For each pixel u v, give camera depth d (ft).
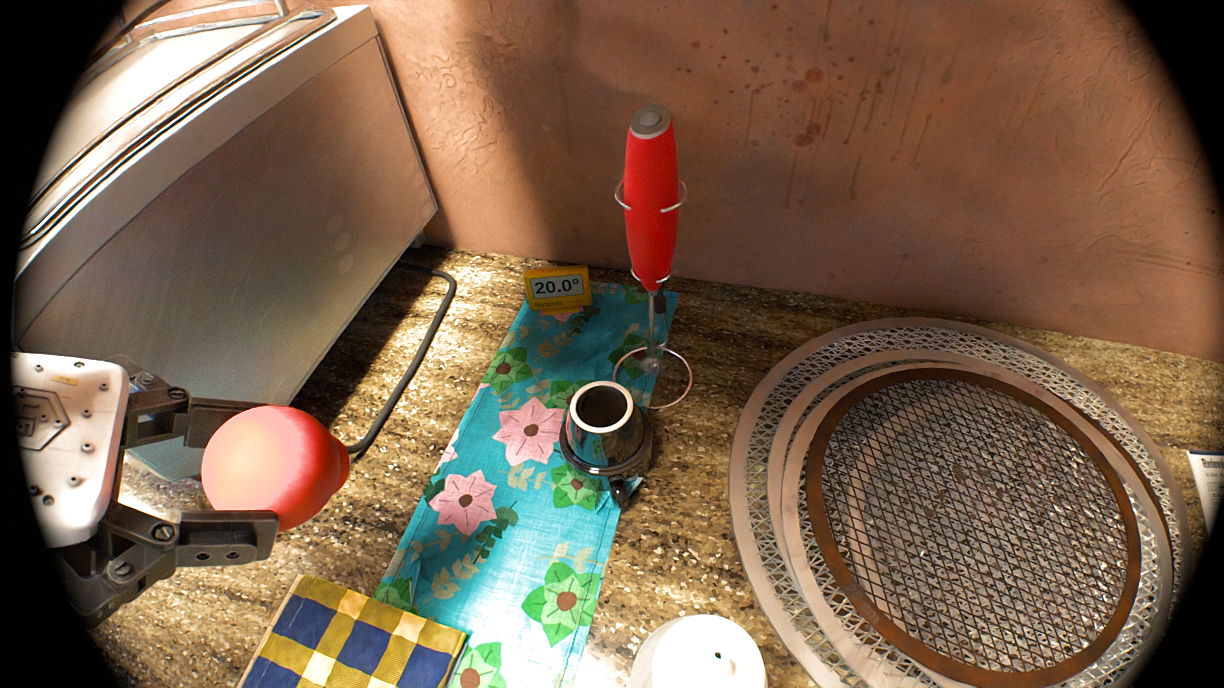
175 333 1.058
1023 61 1.165
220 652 1.182
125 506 0.611
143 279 0.966
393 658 1.151
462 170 1.870
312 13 1.361
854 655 1.103
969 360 1.629
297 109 1.273
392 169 1.698
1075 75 1.145
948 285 1.743
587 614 1.241
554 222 1.959
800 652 1.145
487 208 1.984
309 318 1.457
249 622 1.235
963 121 1.324
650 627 1.219
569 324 1.862
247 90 1.109
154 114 1.034
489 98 1.623
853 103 1.372
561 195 1.854
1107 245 1.460
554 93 1.561
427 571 1.308
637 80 1.472
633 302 1.920
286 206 1.306
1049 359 1.644
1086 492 1.296
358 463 1.536
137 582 0.576
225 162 1.105
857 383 1.579
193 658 1.167
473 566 1.326
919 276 1.747
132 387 0.793
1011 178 1.402
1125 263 1.483
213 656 1.174
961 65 1.220
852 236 1.696
